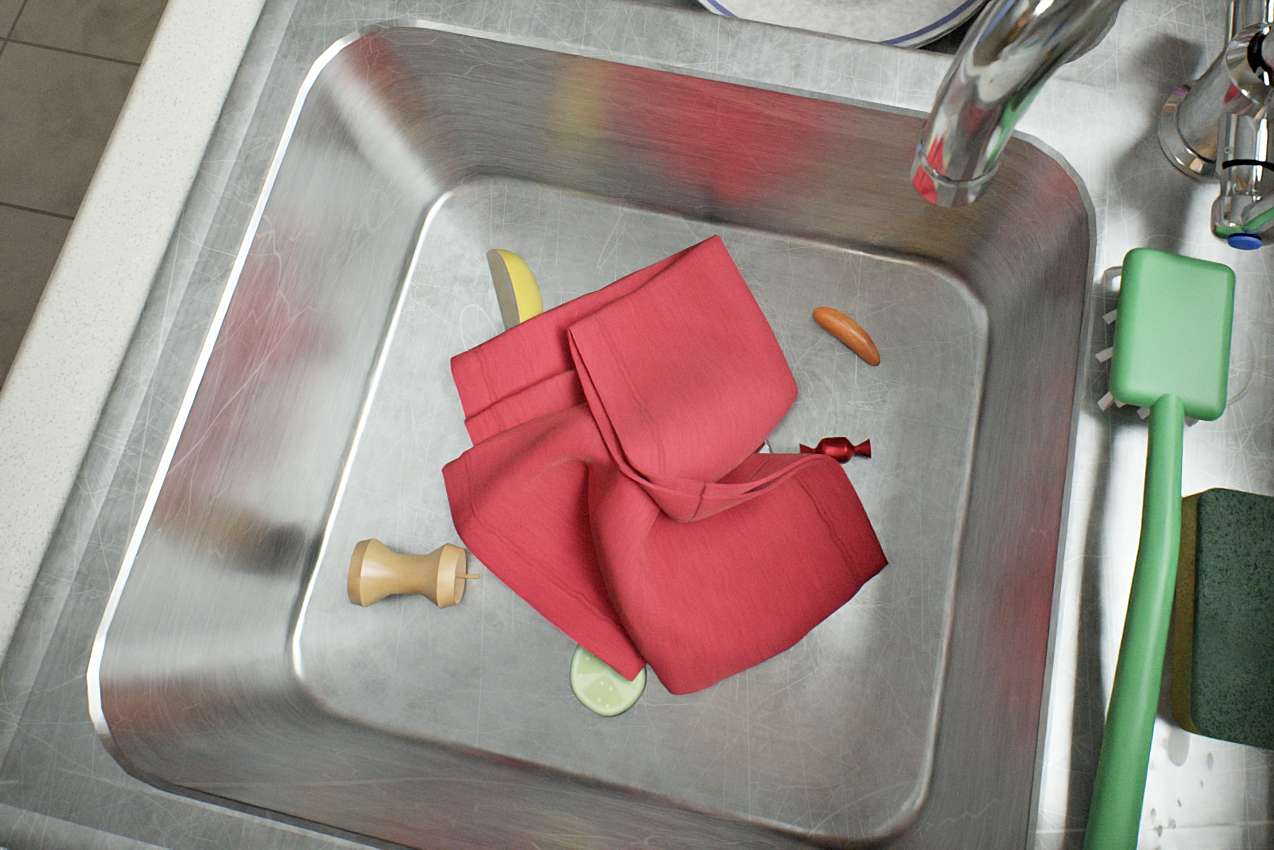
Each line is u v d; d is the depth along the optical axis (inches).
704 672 26.13
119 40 65.79
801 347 29.30
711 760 26.03
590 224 30.69
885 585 27.21
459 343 29.67
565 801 24.08
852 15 31.70
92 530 20.96
